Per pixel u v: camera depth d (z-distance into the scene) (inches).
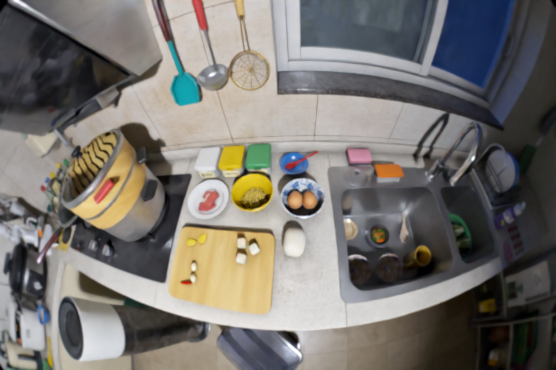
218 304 15.34
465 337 24.99
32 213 17.87
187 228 20.11
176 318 29.47
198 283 16.53
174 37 12.52
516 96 10.06
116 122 20.67
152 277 17.24
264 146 24.42
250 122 22.97
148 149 26.55
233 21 12.09
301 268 17.95
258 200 21.62
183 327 29.39
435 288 14.40
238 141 25.89
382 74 19.39
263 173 24.12
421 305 13.75
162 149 26.78
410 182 22.52
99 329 10.73
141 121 21.37
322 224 20.49
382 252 24.98
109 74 9.12
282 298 16.34
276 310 15.68
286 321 14.99
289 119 22.50
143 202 16.65
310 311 15.40
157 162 28.22
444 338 27.98
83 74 7.36
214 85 14.71
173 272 17.14
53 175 19.05
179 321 29.62
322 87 17.62
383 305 14.72
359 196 24.27
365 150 24.70
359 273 23.31
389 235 25.13
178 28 11.77
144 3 8.27
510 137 16.79
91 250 18.74
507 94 12.09
